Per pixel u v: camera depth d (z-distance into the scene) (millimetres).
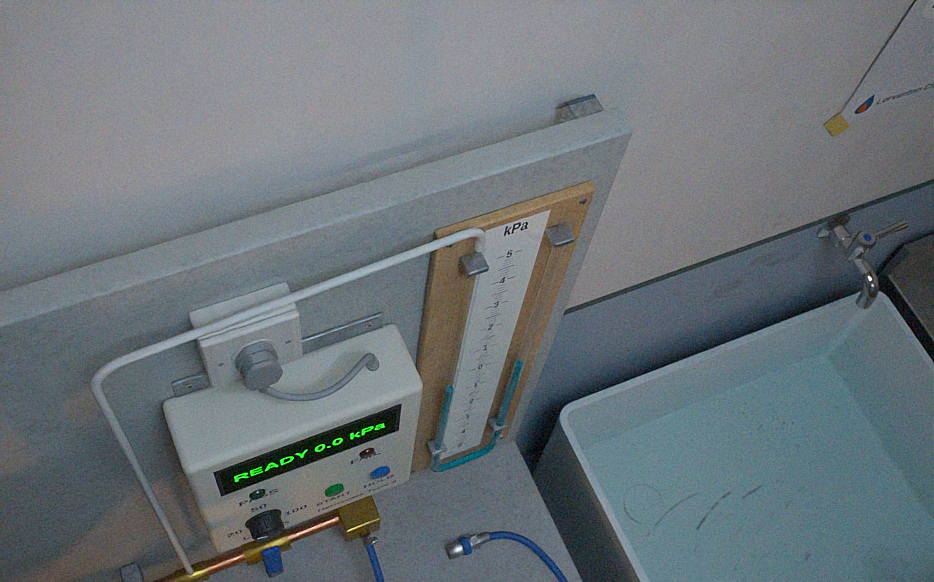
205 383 989
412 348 1131
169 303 851
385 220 881
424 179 880
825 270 1728
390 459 1159
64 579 1288
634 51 942
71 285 802
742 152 1214
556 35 873
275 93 788
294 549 1477
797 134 1234
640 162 1129
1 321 782
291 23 733
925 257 1798
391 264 881
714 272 1516
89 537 1206
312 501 1170
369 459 1130
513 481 1556
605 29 895
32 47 657
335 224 854
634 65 961
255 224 843
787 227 1484
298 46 756
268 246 840
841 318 1802
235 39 724
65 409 929
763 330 1699
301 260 880
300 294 857
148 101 740
